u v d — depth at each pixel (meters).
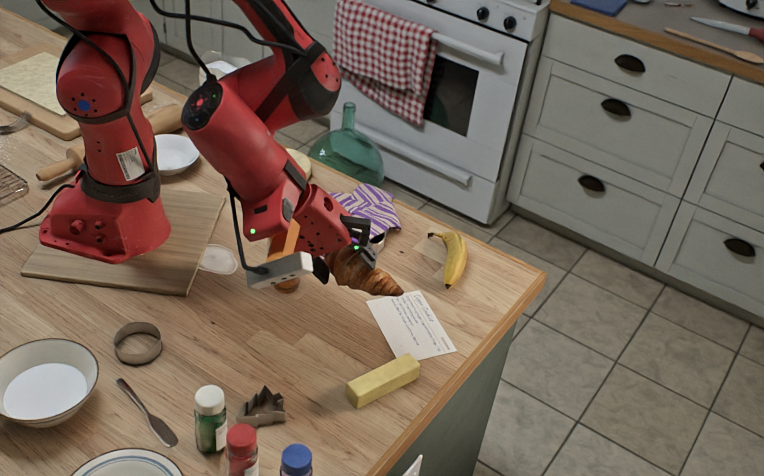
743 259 2.640
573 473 2.255
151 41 1.286
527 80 2.721
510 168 2.985
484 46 2.669
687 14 2.569
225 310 1.339
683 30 2.463
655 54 2.474
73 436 1.120
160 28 3.766
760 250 2.592
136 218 1.374
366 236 1.154
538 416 2.402
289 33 1.004
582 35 2.581
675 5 2.612
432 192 3.119
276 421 1.173
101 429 1.133
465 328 1.362
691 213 2.660
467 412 1.536
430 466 1.473
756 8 2.544
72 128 1.675
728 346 2.720
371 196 1.623
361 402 1.199
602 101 2.660
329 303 1.377
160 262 1.400
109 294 1.341
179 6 3.629
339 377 1.251
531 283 1.470
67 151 1.574
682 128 2.546
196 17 0.995
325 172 1.681
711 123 2.477
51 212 1.392
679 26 2.485
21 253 1.397
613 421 2.417
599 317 2.769
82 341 1.256
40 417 1.099
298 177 1.078
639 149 2.666
